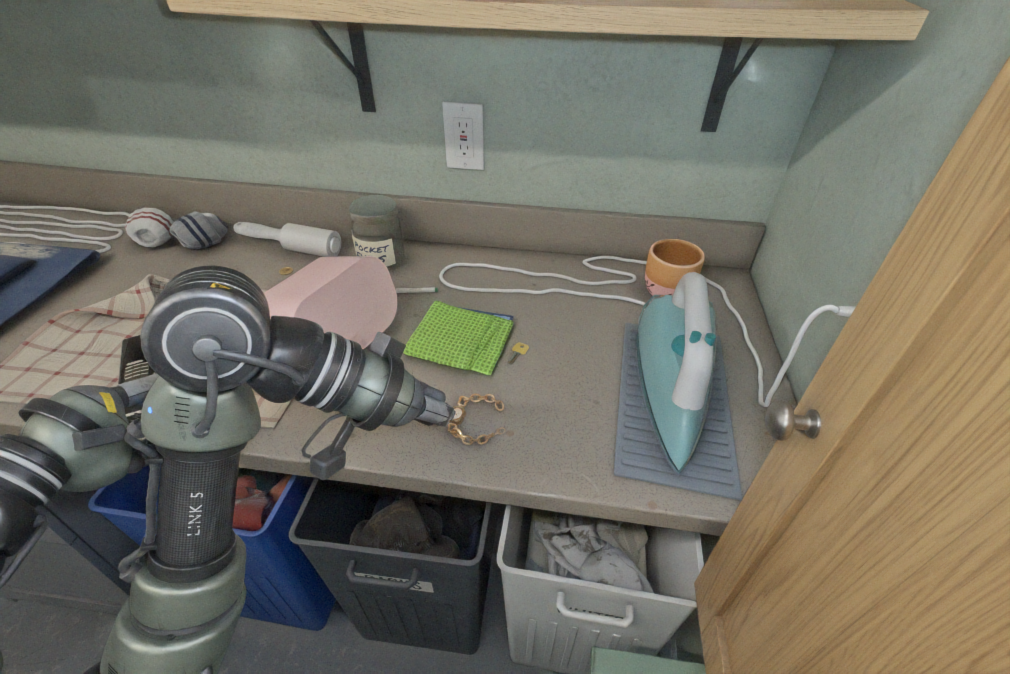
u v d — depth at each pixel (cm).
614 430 68.7
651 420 68.2
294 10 58.2
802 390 72.4
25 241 103.0
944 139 50.2
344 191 101.1
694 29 53.5
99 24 88.3
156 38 88.3
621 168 90.4
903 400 30.8
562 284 93.7
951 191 27.8
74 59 93.0
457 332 80.8
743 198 90.7
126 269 96.2
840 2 53.6
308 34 84.0
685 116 83.3
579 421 69.8
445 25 56.8
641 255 99.1
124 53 90.9
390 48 83.4
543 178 93.7
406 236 104.4
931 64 53.5
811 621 38.4
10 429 70.0
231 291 32.9
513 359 78.5
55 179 108.7
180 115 96.8
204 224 98.5
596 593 90.4
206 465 36.7
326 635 133.2
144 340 31.5
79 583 118.3
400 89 87.3
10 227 105.9
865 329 33.9
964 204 26.8
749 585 49.8
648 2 54.4
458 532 121.1
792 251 80.6
